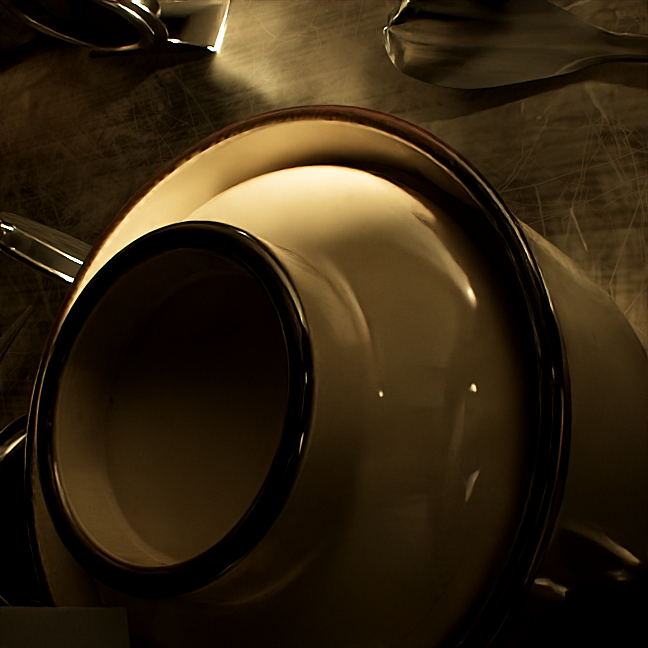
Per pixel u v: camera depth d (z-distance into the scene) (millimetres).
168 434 180
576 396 161
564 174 256
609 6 259
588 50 255
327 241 177
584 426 163
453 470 156
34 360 367
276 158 206
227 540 150
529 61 266
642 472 186
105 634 97
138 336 191
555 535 156
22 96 416
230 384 174
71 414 185
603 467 169
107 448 189
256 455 167
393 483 158
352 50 310
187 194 215
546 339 151
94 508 179
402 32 289
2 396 374
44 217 384
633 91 250
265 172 210
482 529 155
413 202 177
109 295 183
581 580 171
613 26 257
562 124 260
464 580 156
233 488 168
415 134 174
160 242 174
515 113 269
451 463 156
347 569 159
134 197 214
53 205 383
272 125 196
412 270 168
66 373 184
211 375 177
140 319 191
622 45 248
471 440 156
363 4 312
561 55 260
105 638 96
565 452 154
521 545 145
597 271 245
